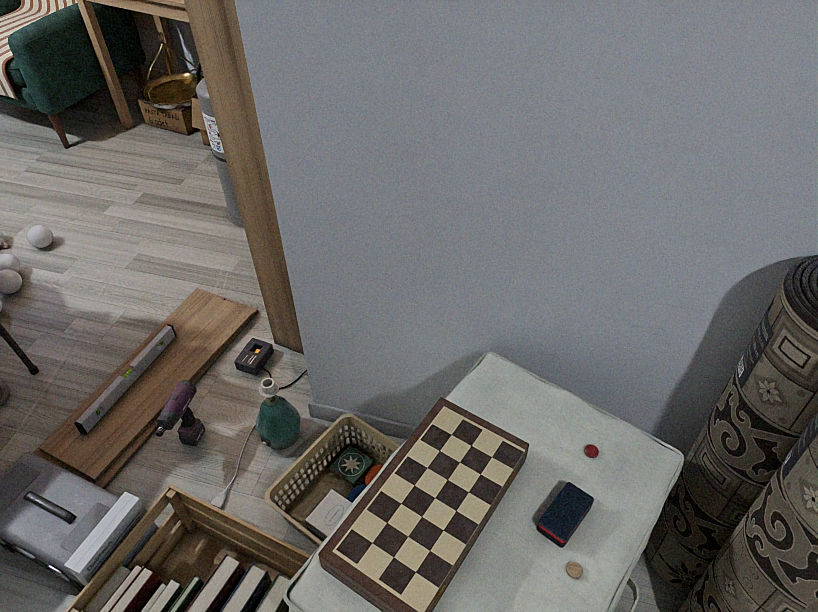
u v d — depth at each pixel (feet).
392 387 5.990
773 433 3.881
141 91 10.672
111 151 10.365
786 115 3.317
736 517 4.503
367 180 4.369
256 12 3.733
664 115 3.493
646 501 4.023
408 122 3.964
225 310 7.663
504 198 4.161
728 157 3.558
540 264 4.464
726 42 3.155
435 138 3.991
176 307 7.851
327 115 4.092
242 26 3.820
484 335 5.135
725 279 4.126
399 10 3.493
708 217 3.850
